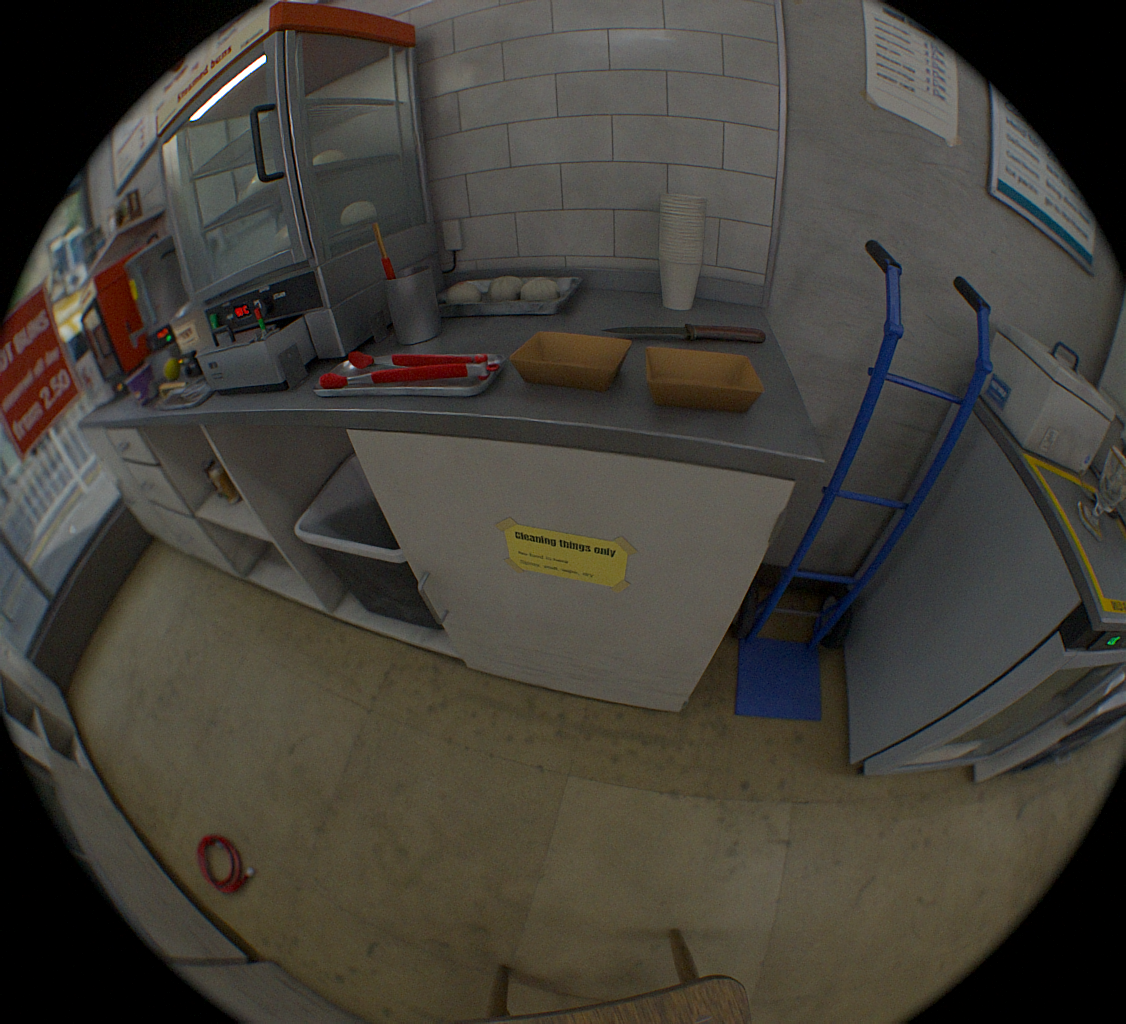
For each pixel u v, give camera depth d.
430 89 0.473
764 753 0.914
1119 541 0.250
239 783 0.811
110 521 1.254
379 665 1.142
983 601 0.490
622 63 0.404
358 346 0.615
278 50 0.164
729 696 1.042
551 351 0.512
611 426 0.405
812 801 0.795
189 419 0.581
